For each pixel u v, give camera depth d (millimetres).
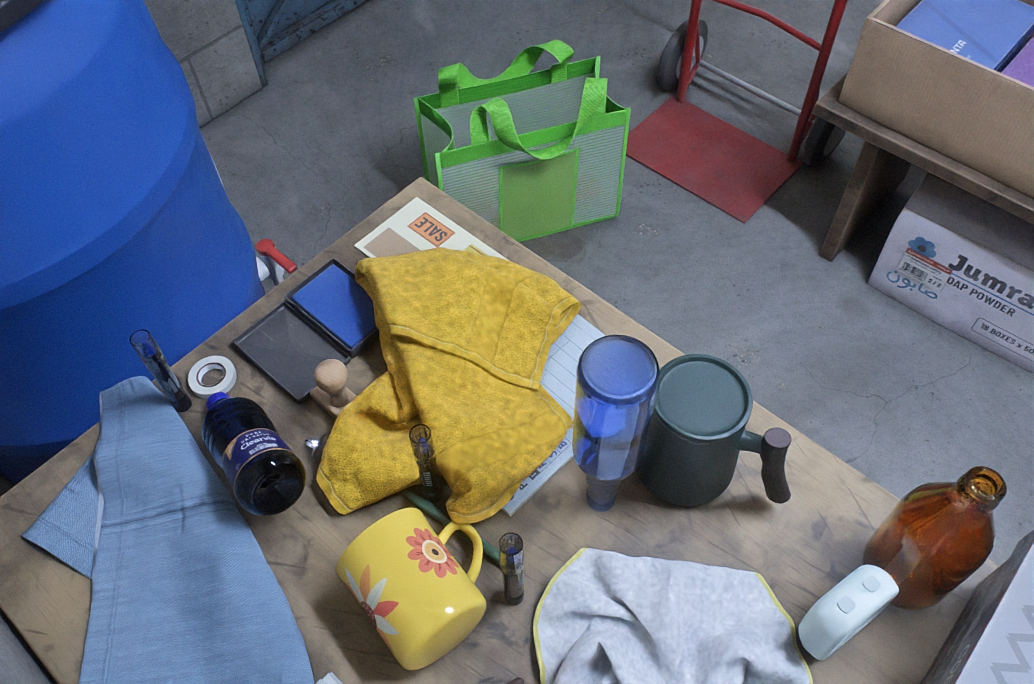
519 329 899
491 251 989
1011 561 670
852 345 1933
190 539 784
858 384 1875
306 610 761
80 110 831
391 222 1019
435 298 892
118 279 960
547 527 800
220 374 906
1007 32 1690
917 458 1771
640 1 2686
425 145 2048
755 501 809
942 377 1880
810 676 711
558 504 813
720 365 750
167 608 760
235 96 2432
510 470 793
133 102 896
